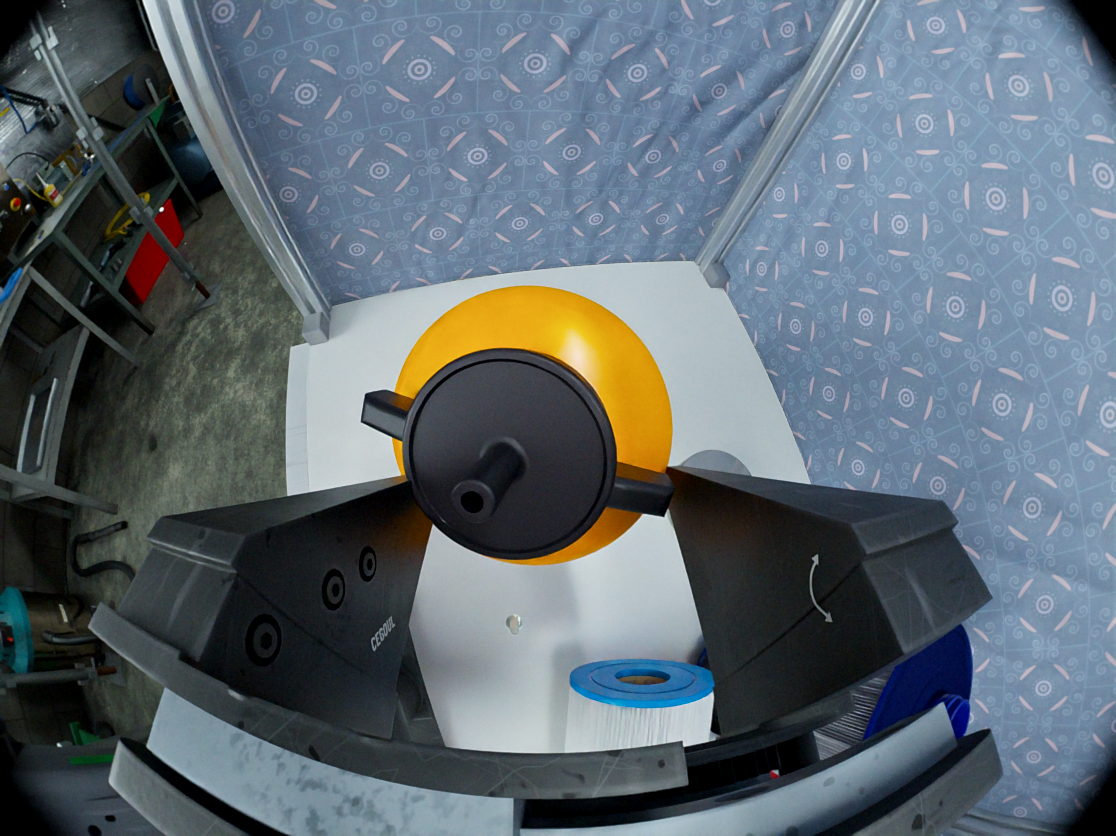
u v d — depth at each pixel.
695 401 0.436
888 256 0.250
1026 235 0.105
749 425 0.435
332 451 0.354
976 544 0.187
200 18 0.069
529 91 0.244
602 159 0.333
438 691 0.282
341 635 0.057
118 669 0.562
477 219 0.373
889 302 0.264
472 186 0.329
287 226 0.283
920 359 0.243
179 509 0.917
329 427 0.363
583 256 0.477
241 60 0.122
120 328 1.107
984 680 0.140
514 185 0.342
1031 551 0.126
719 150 0.336
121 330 1.105
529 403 0.098
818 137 0.271
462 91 0.228
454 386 0.099
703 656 0.296
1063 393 0.101
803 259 0.360
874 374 0.302
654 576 0.353
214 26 0.084
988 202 0.129
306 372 0.384
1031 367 0.129
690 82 0.250
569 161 0.328
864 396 0.320
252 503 0.057
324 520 0.058
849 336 0.325
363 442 0.363
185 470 0.974
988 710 0.120
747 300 0.478
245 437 1.073
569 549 0.132
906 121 0.167
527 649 0.311
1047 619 0.093
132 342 1.098
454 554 0.336
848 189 0.266
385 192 0.301
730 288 0.507
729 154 0.342
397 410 0.104
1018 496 0.146
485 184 0.331
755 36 0.195
